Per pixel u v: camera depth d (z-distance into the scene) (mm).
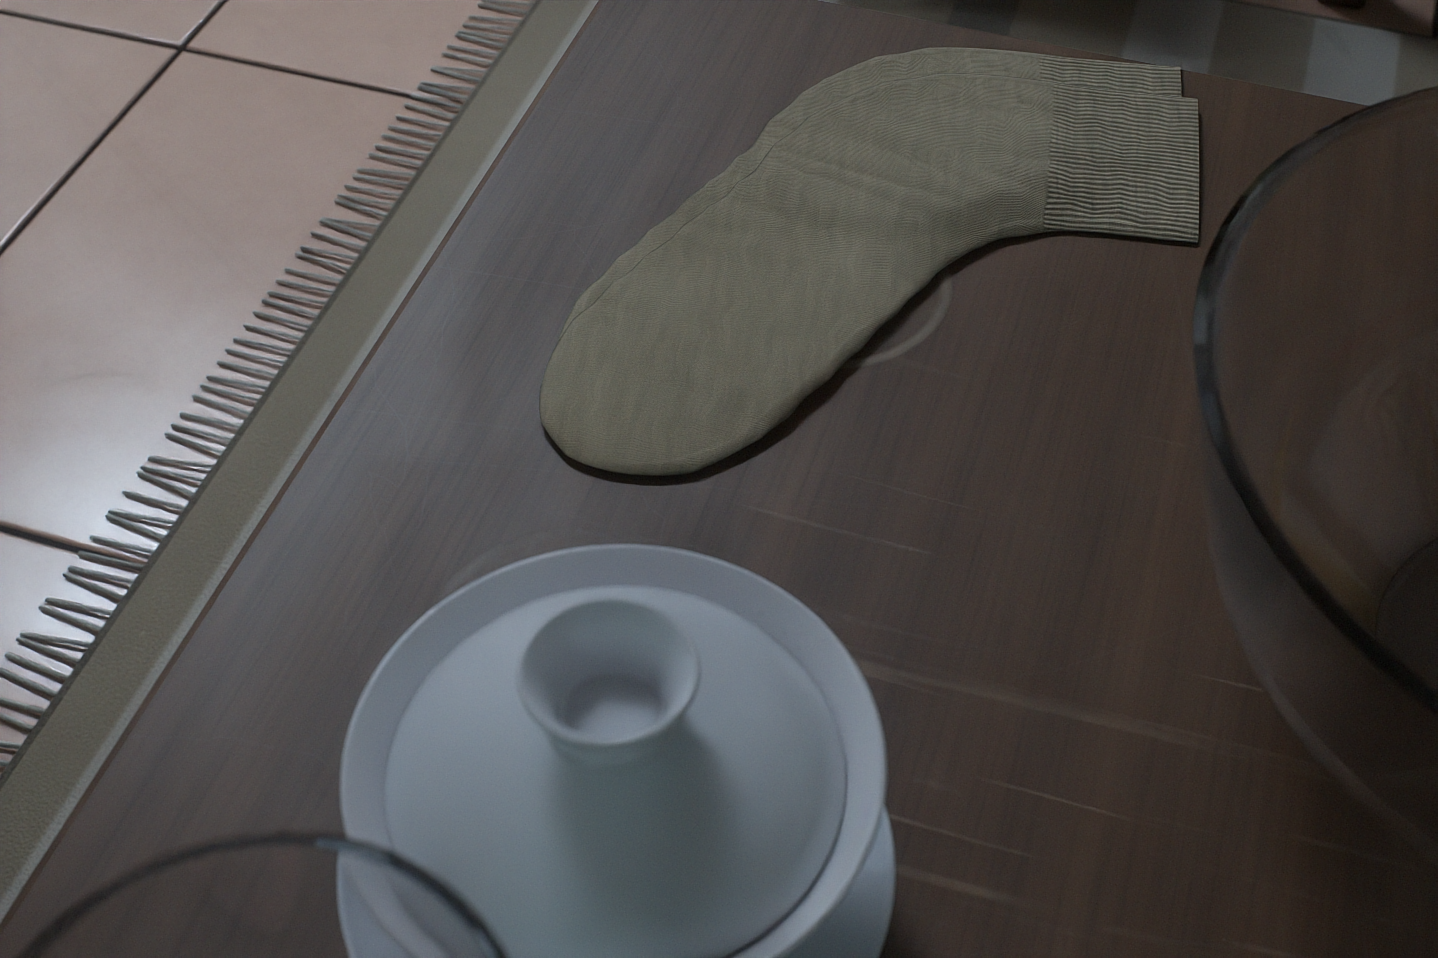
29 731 900
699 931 298
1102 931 365
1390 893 371
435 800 309
